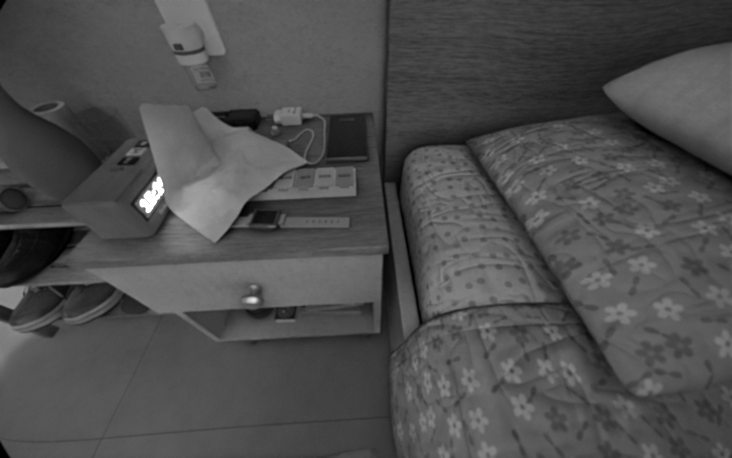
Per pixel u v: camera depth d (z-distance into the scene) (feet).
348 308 2.147
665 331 0.797
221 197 1.224
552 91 1.738
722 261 0.843
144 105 1.106
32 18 1.425
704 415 0.849
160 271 1.198
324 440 2.032
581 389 0.885
